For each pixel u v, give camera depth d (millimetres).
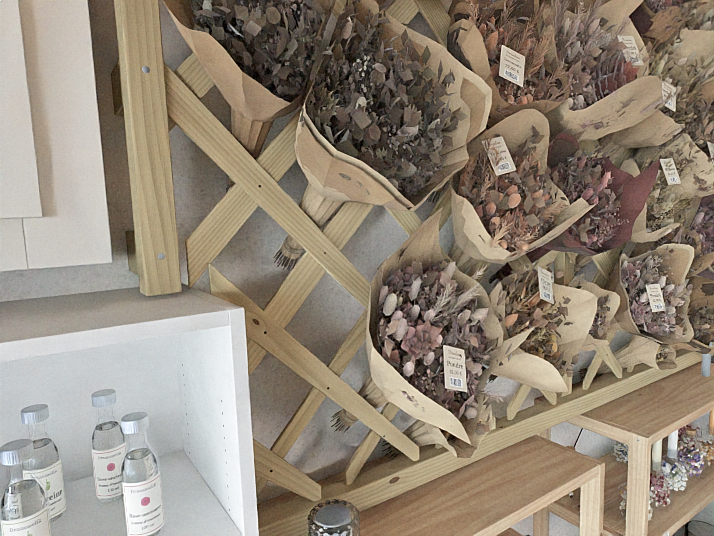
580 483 959
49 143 580
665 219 1102
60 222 593
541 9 824
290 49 533
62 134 587
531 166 893
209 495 675
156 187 620
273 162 726
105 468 646
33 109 569
